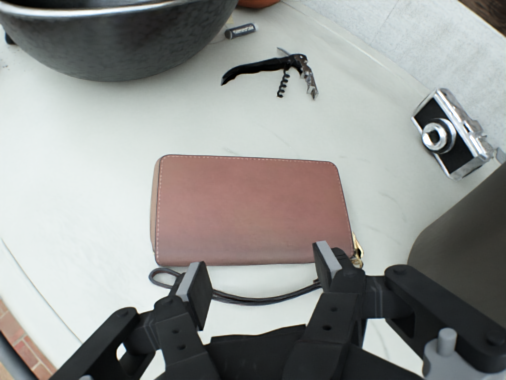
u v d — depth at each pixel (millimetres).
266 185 252
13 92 265
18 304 187
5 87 266
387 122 354
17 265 198
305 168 268
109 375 86
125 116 279
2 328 797
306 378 57
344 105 349
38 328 183
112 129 270
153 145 271
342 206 259
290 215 244
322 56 388
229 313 221
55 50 184
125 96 290
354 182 300
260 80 338
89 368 79
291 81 348
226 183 245
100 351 87
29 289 194
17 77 275
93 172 247
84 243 220
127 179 251
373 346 229
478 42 370
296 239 237
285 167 264
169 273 222
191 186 238
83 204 233
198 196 235
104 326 102
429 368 66
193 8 191
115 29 176
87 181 242
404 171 323
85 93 282
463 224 194
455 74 436
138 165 259
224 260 221
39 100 268
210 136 288
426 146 343
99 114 274
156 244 213
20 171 232
